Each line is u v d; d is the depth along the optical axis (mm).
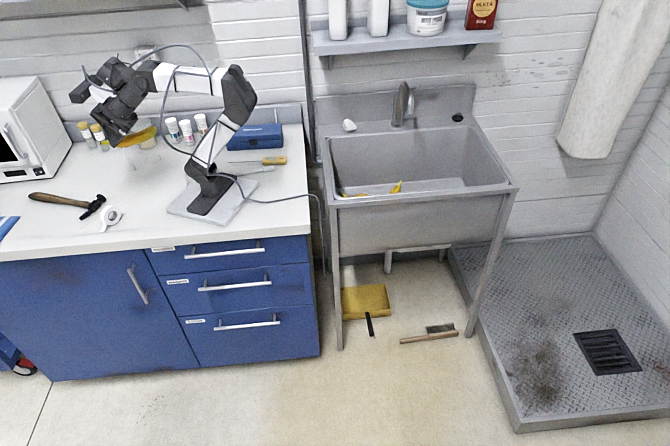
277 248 1378
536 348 1850
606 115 1640
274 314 1607
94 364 1741
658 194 1852
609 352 1828
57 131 1560
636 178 1970
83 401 1847
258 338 1712
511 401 1677
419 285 2220
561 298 2032
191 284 1461
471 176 1717
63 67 1513
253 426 1738
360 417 1745
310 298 1566
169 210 1333
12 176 1476
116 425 1766
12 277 1367
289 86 1630
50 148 1503
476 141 1633
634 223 2007
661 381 1720
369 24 1426
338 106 1676
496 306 2016
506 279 2129
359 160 1735
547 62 1650
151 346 1688
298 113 1675
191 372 1923
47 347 1636
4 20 1399
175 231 1280
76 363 1725
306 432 1712
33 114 1427
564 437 1654
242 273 1444
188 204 1344
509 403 1698
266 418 1759
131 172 1512
